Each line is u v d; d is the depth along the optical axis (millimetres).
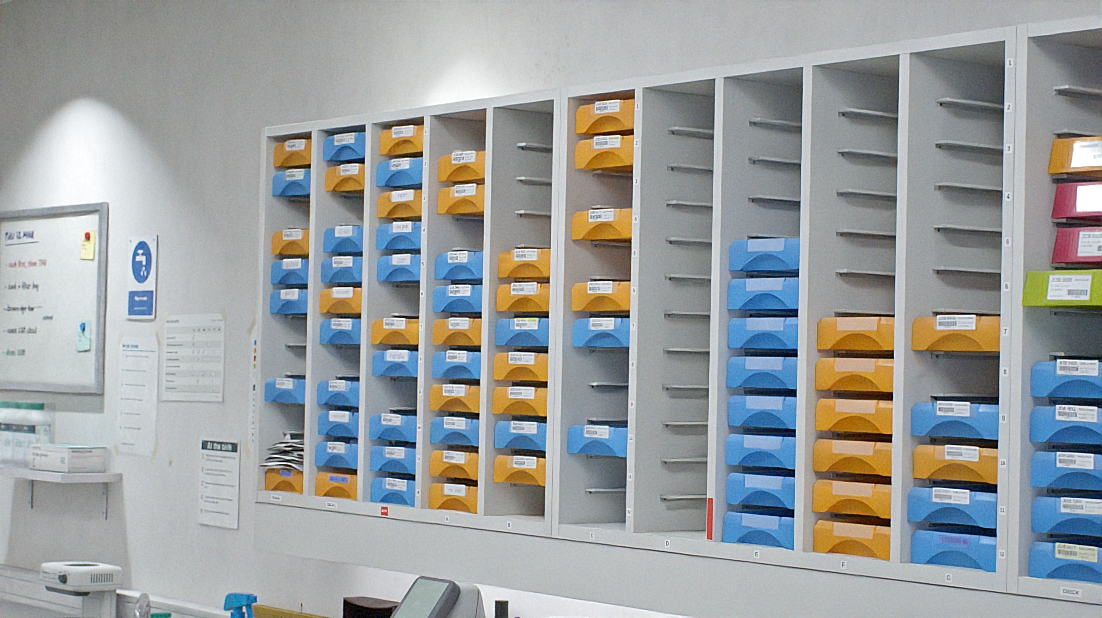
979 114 3259
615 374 3844
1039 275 2949
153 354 5493
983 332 3054
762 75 3442
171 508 5398
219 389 5229
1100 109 3094
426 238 4098
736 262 3452
